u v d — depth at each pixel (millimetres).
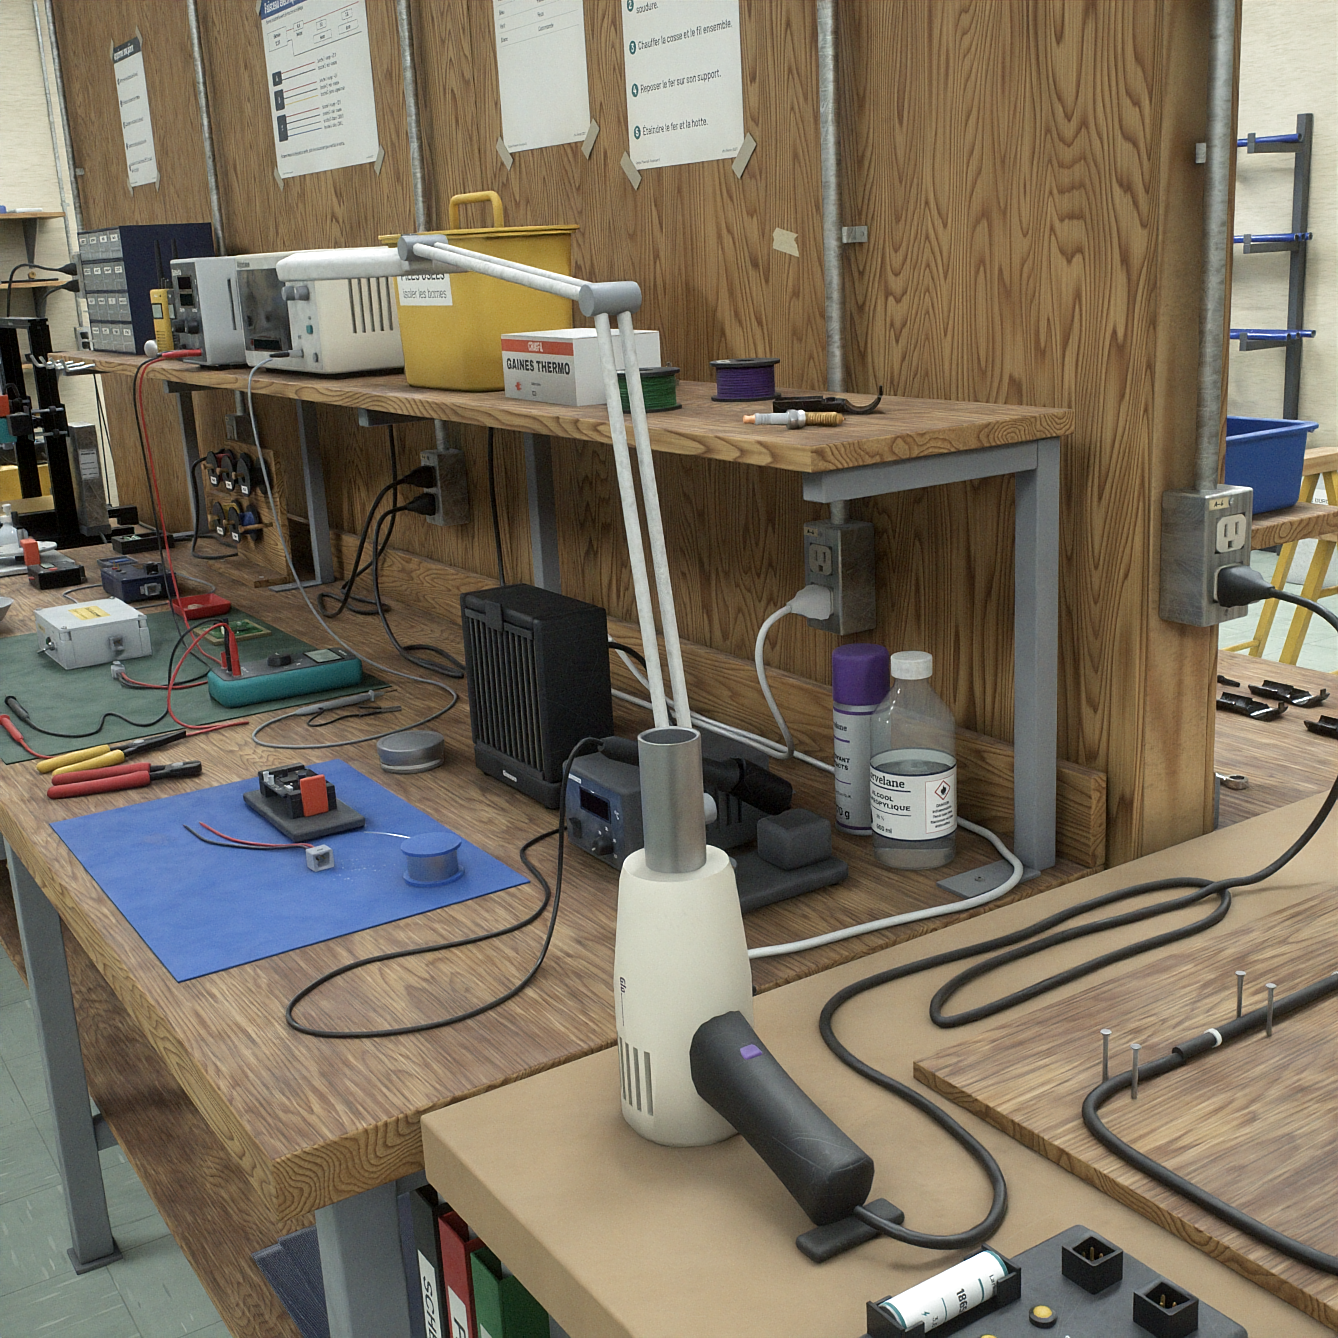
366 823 1497
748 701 1693
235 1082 1037
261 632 2279
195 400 3289
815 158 1481
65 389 6527
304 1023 1113
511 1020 1101
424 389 1718
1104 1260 711
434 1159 938
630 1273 791
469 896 1314
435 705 1889
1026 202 1271
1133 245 1190
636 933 875
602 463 1919
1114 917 1150
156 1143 2020
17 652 2262
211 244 2800
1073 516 1291
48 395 3284
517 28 1898
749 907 1250
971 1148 874
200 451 3325
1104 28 1176
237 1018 1125
